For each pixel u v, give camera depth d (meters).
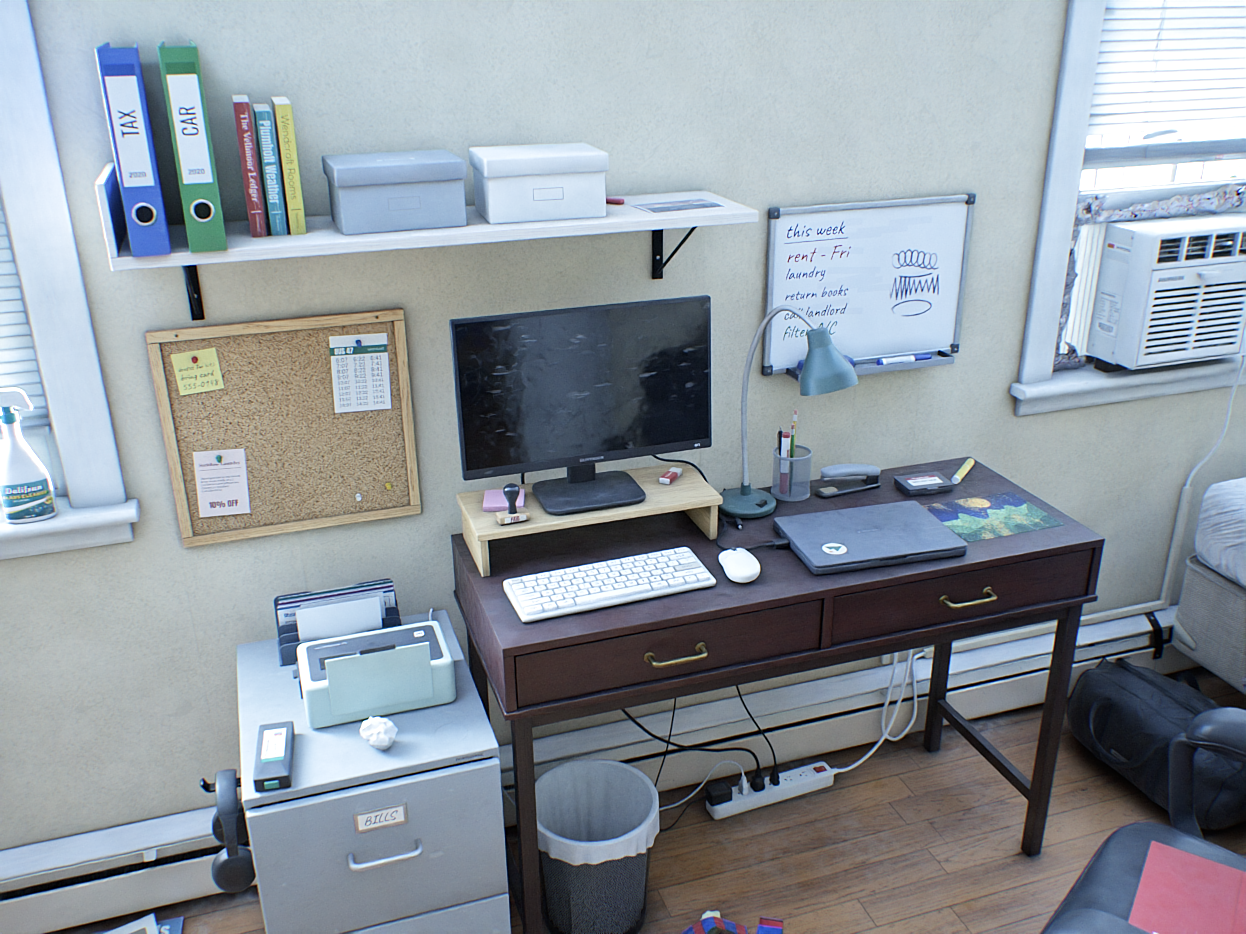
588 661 1.914
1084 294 2.686
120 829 2.320
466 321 1.967
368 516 2.233
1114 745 2.694
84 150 1.854
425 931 1.949
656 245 2.232
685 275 2.282
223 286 2.003
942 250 2.443
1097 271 2.663
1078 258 2.641
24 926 2.269
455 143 2.040
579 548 2.175
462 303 2.154
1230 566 2.716
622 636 1.919
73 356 1.948
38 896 2.256
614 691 1.948
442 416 2.225
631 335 2.073
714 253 2.284
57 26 1.778
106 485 2.046
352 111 1.964
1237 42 2.532
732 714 2.702
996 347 2.599
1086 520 2.893
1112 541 2.951
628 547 2.177
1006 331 2.592
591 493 2.157
